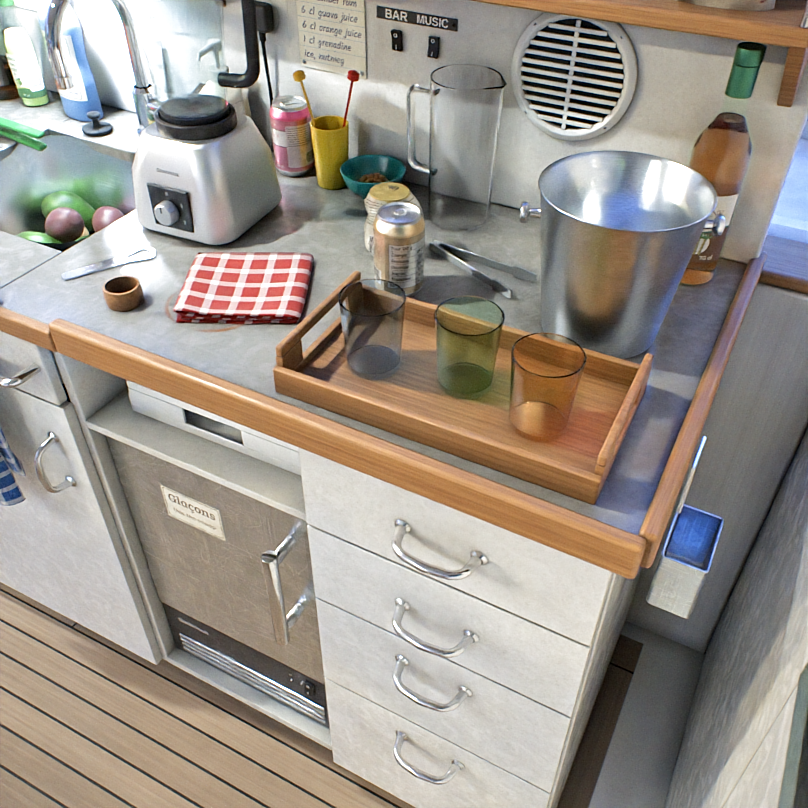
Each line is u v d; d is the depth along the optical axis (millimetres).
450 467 817
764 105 1012
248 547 1207
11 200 1441
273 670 1440
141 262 1132
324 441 870
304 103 1286
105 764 1526
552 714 1006
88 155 1458
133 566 1399
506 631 947
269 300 1050
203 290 1061
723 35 880
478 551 881
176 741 1559
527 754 1095
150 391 1134
